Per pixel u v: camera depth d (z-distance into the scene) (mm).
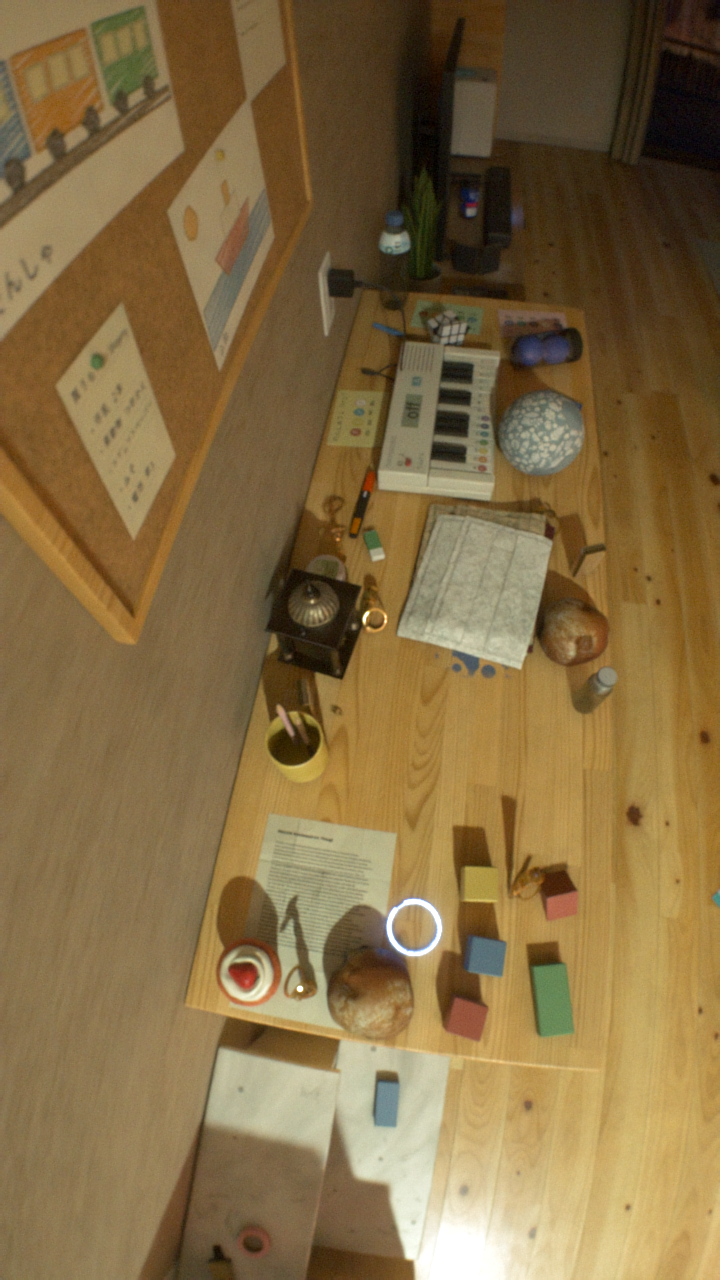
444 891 688
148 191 335
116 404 350
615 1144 1065
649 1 2036
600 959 642
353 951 637
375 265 1379
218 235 449
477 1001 614
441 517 921
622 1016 1191
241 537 675
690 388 2068
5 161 211
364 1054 989
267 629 736
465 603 837
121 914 471
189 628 556
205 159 396
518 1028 614
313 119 682
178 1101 649
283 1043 987
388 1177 888
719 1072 1111
